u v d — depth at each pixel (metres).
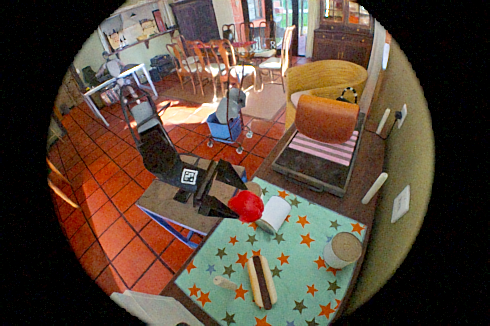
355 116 0.588
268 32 3.319
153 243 1.444
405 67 0.743
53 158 2.835
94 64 3.522
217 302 0.444
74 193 2.036
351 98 1.305
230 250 0.548
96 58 3.501
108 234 1.551
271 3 3.838
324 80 1.733
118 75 2.877
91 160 2.502
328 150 0.718
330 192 0.622
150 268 1.290
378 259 0.398
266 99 2.941
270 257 0.515
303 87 1.781
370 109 2.235
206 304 0.443
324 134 0.719
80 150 2.794
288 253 0.514
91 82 2.858
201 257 0.543
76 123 3.784
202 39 5.188
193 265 0.527
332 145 0.735
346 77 1.564
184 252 1.360
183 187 0.366
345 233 0.431
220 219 0.632
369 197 0.546
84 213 1.772
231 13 4.438
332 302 0.397
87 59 3.328
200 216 0.700
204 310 0.431
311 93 1.259
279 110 2.633
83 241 1.509
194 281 0.492
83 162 2.511
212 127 1.990
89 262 1.340
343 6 2.598
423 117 0.414
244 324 0.395
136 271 1.278
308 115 0.705
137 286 1.190
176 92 3.818
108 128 3.176
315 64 1.631
